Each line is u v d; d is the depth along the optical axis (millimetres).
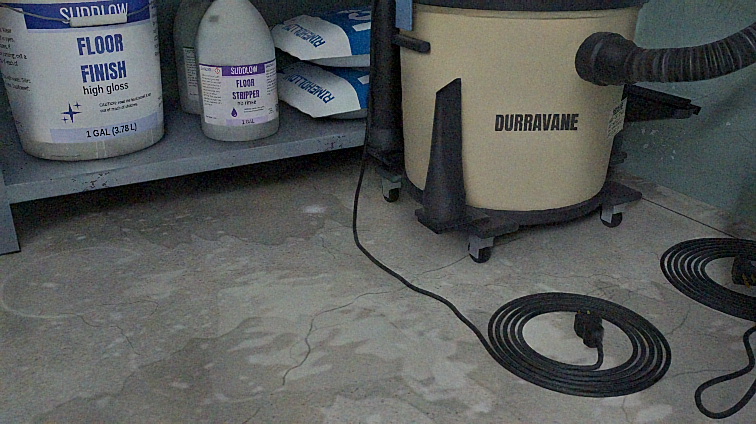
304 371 886
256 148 1339
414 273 1124
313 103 1469
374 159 1637
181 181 1504
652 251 1197
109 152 1274
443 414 810
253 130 1360
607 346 937
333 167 1586
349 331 970
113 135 1266
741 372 874
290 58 1783
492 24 1014
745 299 1038
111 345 938
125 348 932
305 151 1392
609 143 1174
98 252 1192
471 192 1141
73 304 1036
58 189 1191
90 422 797
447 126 1034
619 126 1179
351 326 981
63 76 1193
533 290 1074
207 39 1298
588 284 1092
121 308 1025
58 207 1372
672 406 824
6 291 1071
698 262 1147
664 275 1113
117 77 1233
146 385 859
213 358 911
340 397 839
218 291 1071
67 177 1191
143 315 1008
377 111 1370
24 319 998
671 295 1061
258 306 1031
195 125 1470
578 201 1164
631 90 1292
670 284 1092
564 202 1146
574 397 839
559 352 924
